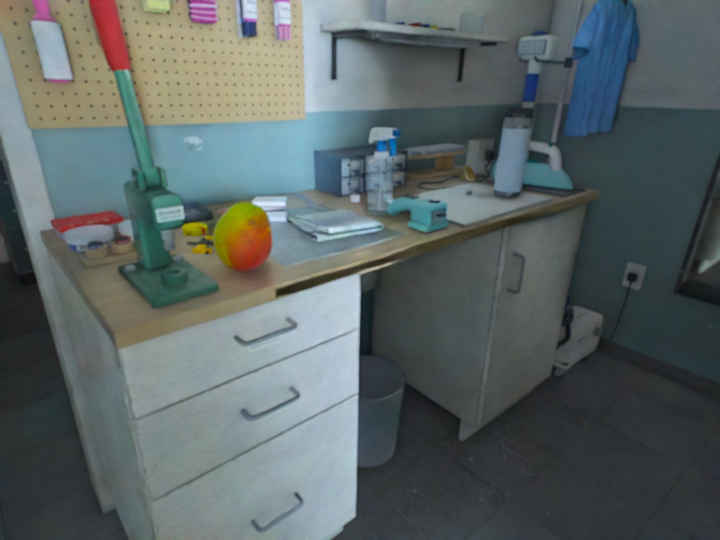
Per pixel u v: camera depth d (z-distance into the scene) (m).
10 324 2.434
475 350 1.546
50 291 1.127
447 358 1.657
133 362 0.727
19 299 2.696
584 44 1.572
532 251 1.470
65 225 1.004
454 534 1.361
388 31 1.354
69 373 1.214
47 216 1.075
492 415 1.658
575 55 1.626
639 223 2.027
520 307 1.538
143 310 0.726
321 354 0.994
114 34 0.708
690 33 1.753
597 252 2.191
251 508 1.001
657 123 1.892
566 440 1.723
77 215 1.122
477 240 1.431
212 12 1.126
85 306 0.843
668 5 1.783
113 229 1.075
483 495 1.488
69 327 1.135
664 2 1.790
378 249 1.004
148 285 0.774
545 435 1.743
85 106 1.051
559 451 1.672
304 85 1.383
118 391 0.789
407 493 1.487
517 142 1.335
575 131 1.745
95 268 0.877
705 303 1.918
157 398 0.773
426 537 1.352
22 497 1.465
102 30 0.705
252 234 0.818
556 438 1.731
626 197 2.041
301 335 0.939
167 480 0.838
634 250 2.068
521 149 1.343
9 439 1.688
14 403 1.866
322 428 1.072
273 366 0.916
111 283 0.817
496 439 1.717
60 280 1.036
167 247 0.757
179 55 1.141
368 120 1.603
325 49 1.412
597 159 2.093
